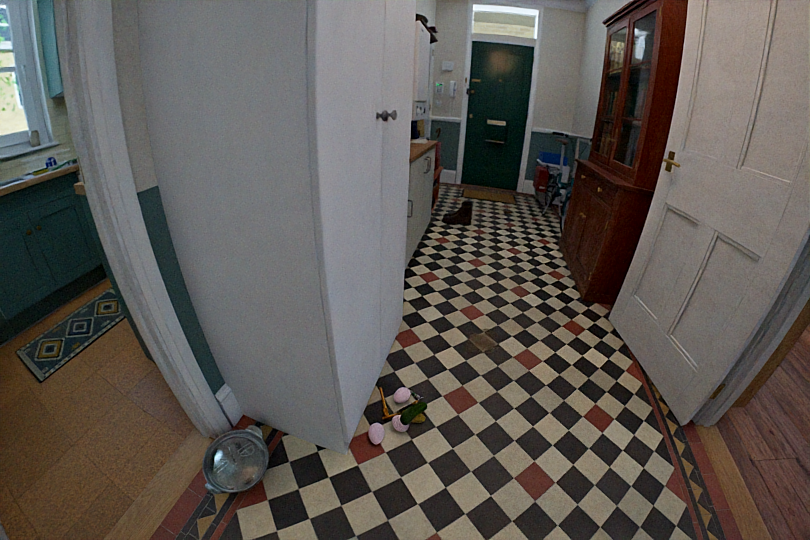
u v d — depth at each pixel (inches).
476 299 72.68
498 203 143.83
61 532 18.25
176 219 26.24
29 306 45.77
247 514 27.97
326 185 21.53
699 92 36.24
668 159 43.82
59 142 59.57
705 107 35.52
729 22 26.82
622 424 39.74
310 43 16.44
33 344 42.69
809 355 44.01
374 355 42.01
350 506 30.85
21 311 43.72
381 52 26.91
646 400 43.25
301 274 24.41
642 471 31.83
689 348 39.16
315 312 25.89
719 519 22.29
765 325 27.10
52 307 53.27
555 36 125.64
